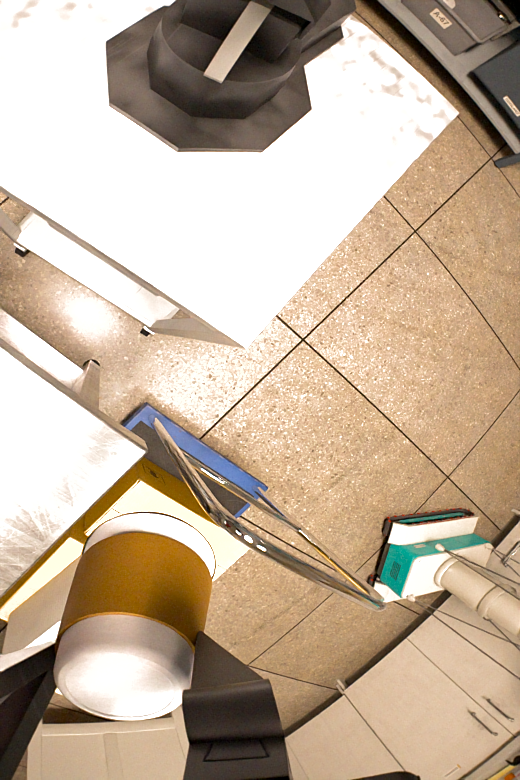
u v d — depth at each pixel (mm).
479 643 1547
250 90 308
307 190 410
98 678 108
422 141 442
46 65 303
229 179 384
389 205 1437
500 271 1667
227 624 1560
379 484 1651
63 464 386
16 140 314
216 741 66
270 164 393
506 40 1326
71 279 1158
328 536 1622
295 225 414
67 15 293
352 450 1575
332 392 1499
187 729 67
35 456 376
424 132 441
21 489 376
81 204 346
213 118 357
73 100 320
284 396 1442
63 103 318
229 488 904
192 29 267
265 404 1426
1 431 362
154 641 116
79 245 944
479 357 1706
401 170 440
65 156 332
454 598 1821
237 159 382
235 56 265
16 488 375
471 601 1353
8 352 353
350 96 403
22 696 106
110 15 306
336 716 1695
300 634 1698
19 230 877
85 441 389
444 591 1954
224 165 379
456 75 1277
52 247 931
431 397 1654
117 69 317
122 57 316
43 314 1151
